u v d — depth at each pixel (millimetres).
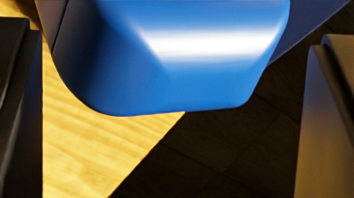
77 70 156
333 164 99
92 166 319
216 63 158
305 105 117
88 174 321
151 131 319
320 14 253
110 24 148
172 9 153
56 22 158
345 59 107
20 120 96
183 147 1780
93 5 149
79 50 154
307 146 115
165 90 156
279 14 167
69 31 155
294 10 245
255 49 162
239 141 1852
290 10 244
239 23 161
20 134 97
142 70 151
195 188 1907
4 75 98
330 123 102
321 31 1706
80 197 329
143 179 1799
